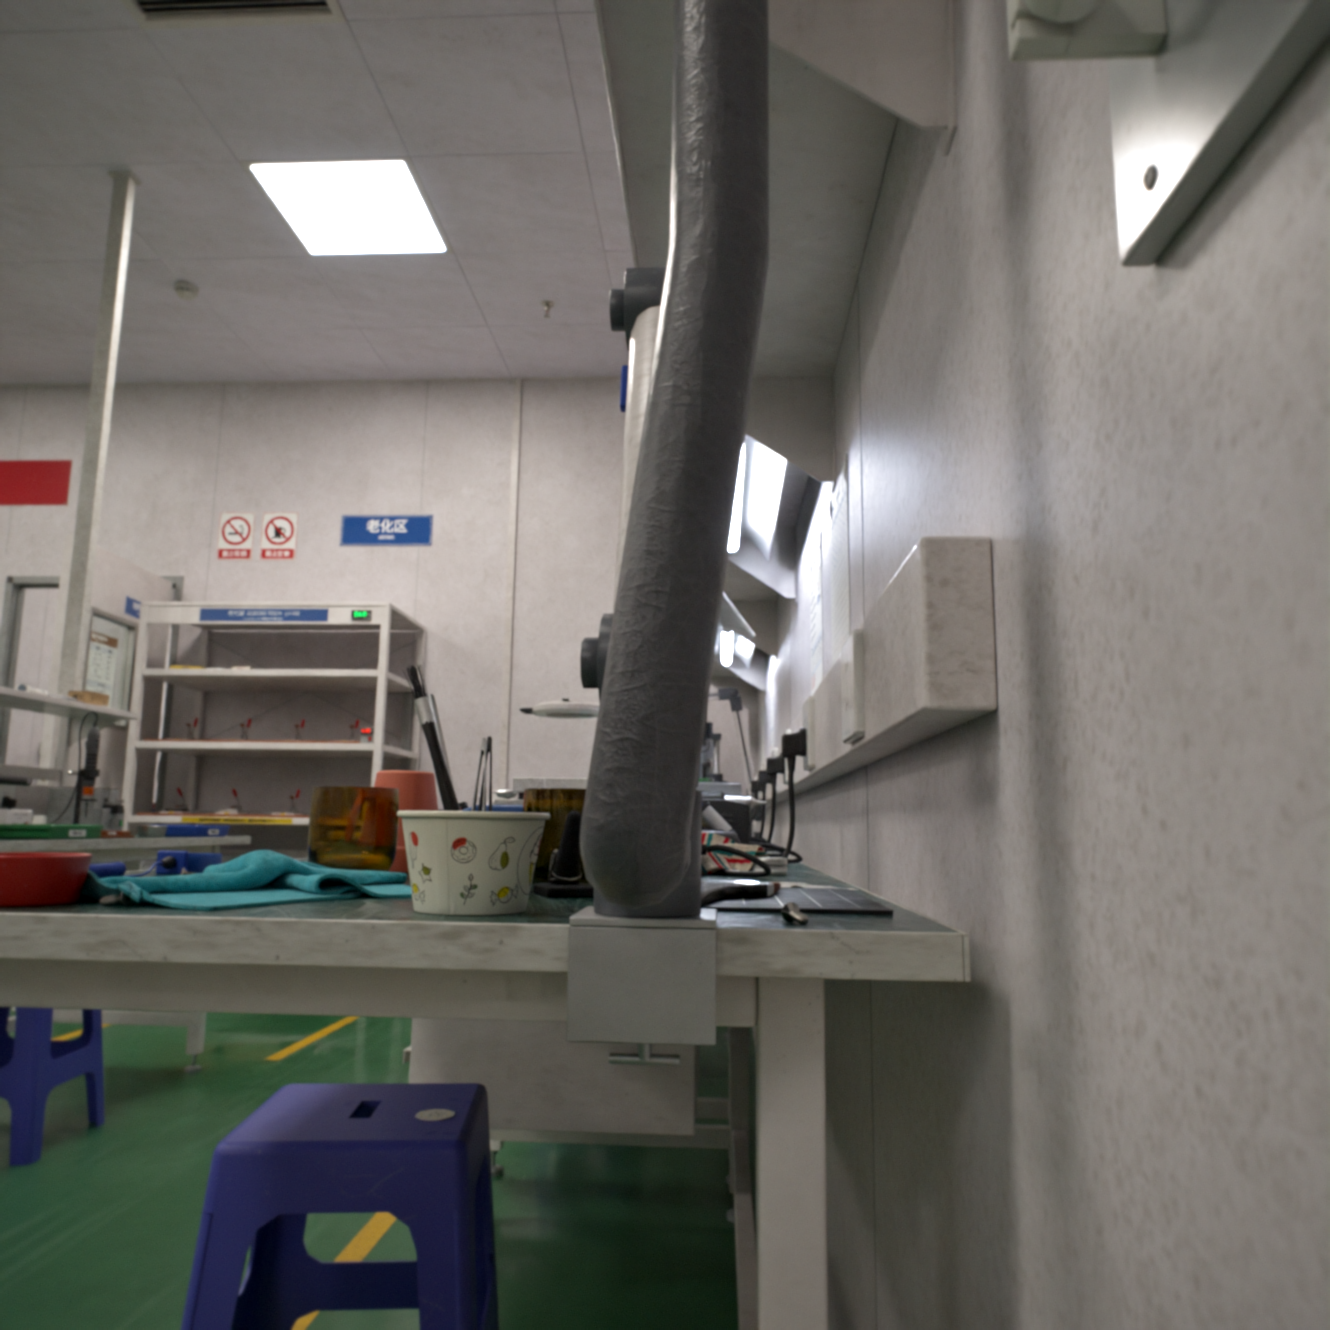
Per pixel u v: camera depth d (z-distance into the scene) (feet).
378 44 10.361
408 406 18.151
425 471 17.934
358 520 17.848
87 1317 5.417
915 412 2.633
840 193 3.259
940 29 2.262
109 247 12.334
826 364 4.459
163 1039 12.293
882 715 2.324
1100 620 1.341
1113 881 1.292
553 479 17.765
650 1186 7.520
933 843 2.383
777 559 6.824
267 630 17.641
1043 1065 1.567
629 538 1.618
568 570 17.485
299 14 9.987
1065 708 1.476
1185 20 1.017
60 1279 5.859
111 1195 7.177
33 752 20.997
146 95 11.143
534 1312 5.549
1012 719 1.743
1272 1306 0.917
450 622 17.464
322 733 17.288
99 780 15.594
